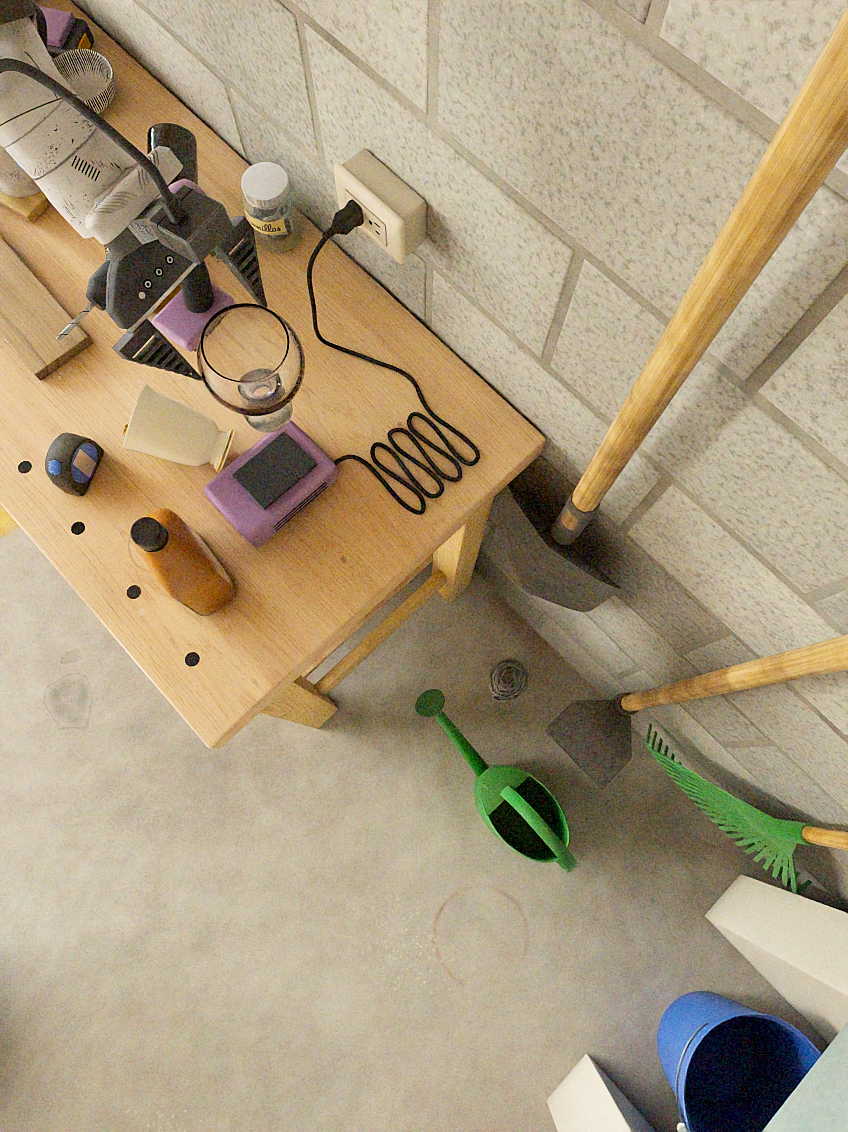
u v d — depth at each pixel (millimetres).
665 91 484
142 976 1585
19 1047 1548
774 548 761
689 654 1141
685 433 738
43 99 514
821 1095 901
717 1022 1336
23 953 1596
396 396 991
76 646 1779
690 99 474
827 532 676
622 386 764
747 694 1079
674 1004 1556
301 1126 1512
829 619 778
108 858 1649
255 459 904
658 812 1682
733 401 648
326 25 716
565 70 534
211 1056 1545
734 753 1307
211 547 932
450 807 1683
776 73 421
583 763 1414
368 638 1556
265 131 984
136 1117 1515
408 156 767
